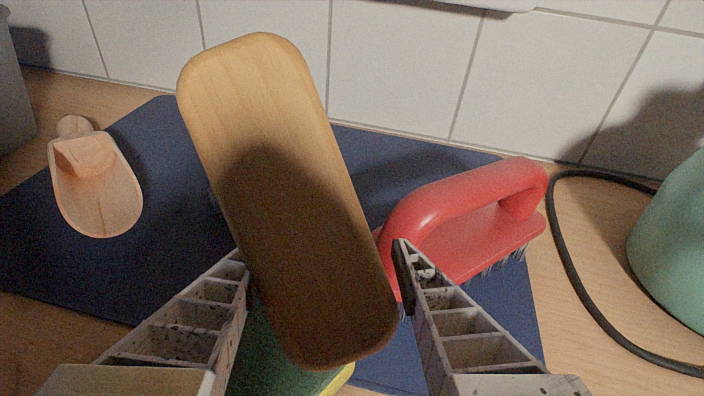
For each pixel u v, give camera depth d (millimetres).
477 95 395
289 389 171
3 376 193
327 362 103
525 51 359
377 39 381
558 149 413
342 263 100
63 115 403
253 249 98
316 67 414
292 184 97
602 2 321
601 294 275
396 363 218
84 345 211
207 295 98
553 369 226
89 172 317
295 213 98
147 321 79
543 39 349
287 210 98
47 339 211
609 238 326
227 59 93
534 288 274
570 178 396
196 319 89
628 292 279
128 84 481
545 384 70
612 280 287
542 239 317
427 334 87
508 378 71
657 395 218
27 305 226
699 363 237
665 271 258
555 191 374
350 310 101
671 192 260
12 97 329
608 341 244
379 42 383
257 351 183
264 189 97
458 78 388
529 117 398
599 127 388
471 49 368
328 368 104
